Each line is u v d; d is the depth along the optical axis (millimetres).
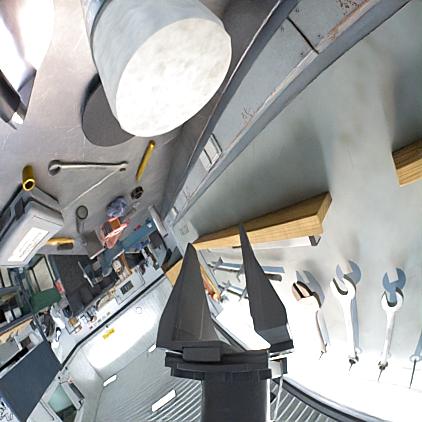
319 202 227
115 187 536
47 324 2119
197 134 458
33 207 179
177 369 93
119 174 486
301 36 136
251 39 192
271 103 266
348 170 190
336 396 289
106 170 409
